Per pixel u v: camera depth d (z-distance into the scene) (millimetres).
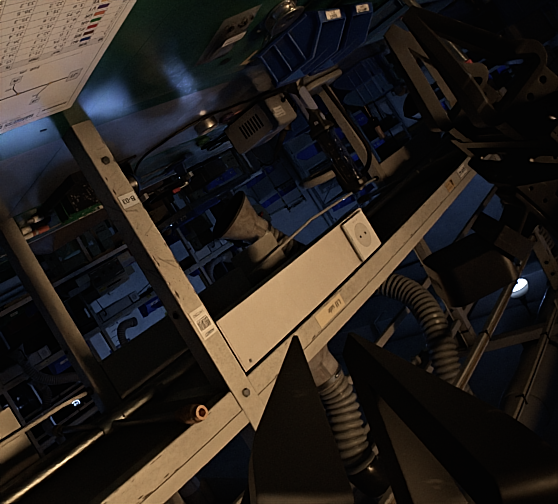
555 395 1474
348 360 165
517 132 252
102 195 811
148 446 861
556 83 243
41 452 4128
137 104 886
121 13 540
